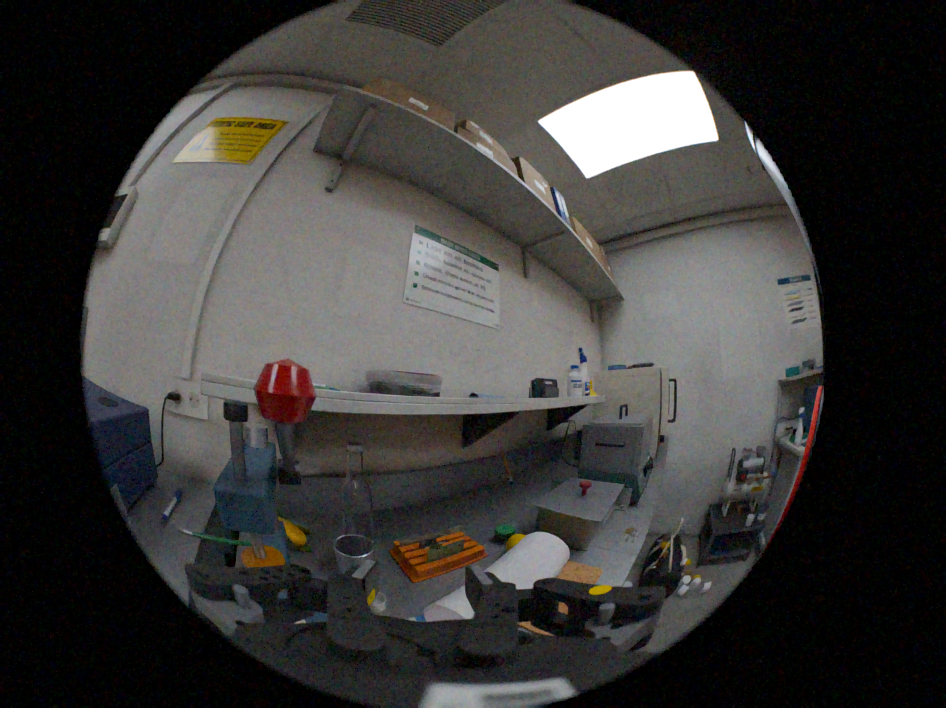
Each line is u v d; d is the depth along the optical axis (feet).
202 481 0.870
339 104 1.129
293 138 1.455
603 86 1.293
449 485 2.215
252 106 0.908
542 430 3.535
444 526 1.552
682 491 3.009
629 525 1.154
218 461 1.034
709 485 2.408
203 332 1.098
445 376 2.488
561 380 4.062
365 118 1.346
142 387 0.591
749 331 2.212
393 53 1.210
